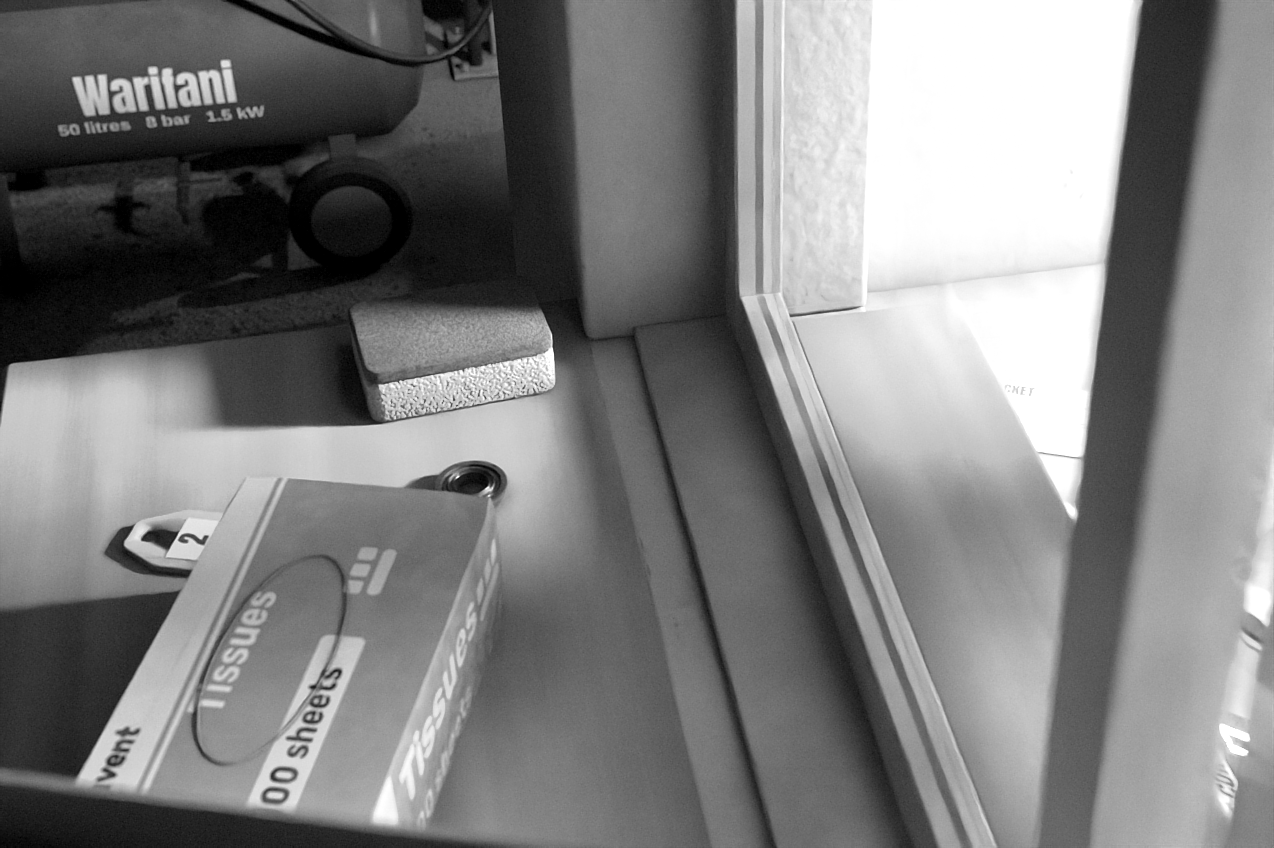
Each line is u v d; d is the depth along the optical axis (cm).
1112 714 38.4
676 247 103.4
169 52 284.2
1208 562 36.4
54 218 315.5
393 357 100.3
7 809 41.3
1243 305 33.1
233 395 103.7
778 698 84.0
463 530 85.1
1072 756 41.1
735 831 79.5
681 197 101.7
